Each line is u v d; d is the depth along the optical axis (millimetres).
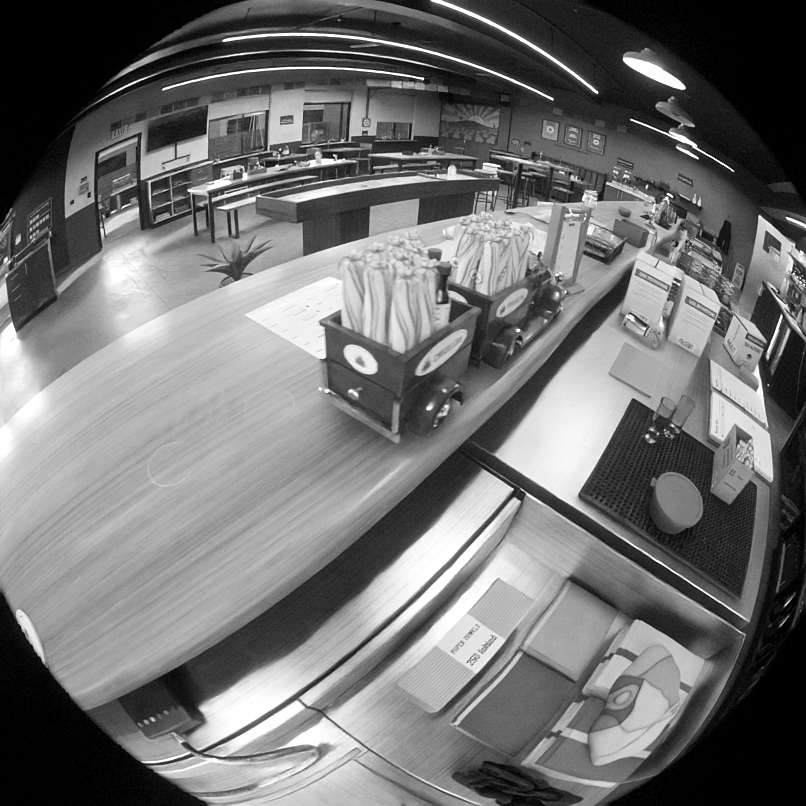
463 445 724
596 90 3410
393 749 402
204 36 1713
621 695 372
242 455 437
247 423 476
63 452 392
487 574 664
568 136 6968
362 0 1581
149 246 4313
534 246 1081
